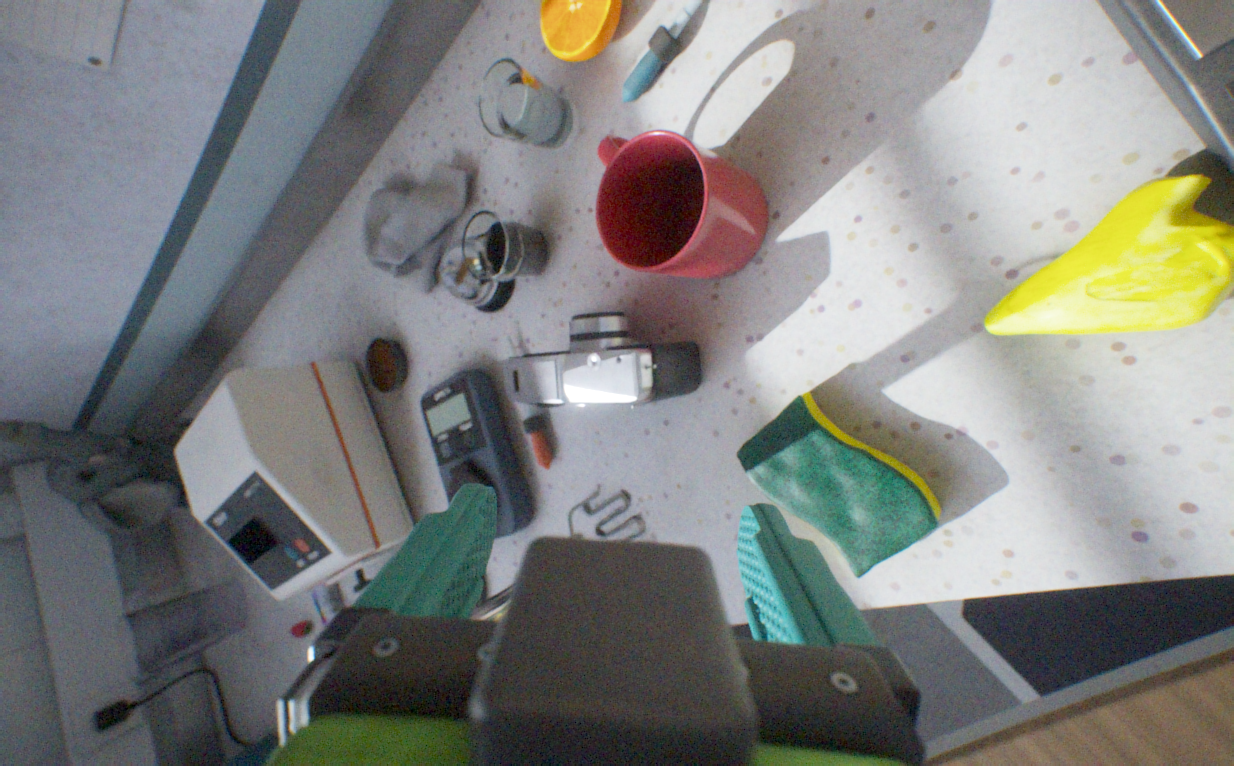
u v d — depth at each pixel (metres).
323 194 0.666
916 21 0.313
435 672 0.088
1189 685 0.358
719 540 0.423
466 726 0.078
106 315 0.770
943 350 0.321
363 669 0.088
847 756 0.079
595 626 0.068
